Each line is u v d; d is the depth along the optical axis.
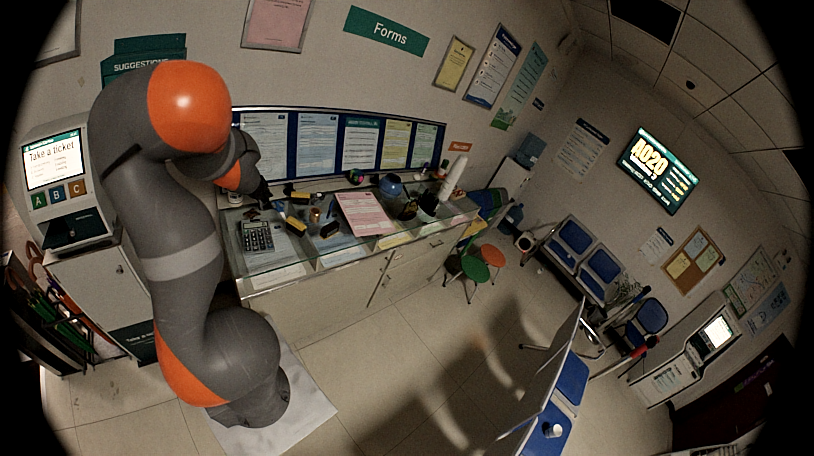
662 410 1.689
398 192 1.216
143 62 0.342
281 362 0.668
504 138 2.446
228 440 0.417
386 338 1.594
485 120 1.968
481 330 1.937
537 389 0.972
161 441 0.537
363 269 1.152
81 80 0.234
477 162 2.429
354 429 1.070
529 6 1.221
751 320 0.921
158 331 0.224
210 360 0.271
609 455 1.186
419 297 1.975
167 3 0.323
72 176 0.268
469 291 2.241
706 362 1.233
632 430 1.418
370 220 1.095
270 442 0.471
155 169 0.218
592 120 2.339
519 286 2.589
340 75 0.958
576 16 1.534
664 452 1.162
